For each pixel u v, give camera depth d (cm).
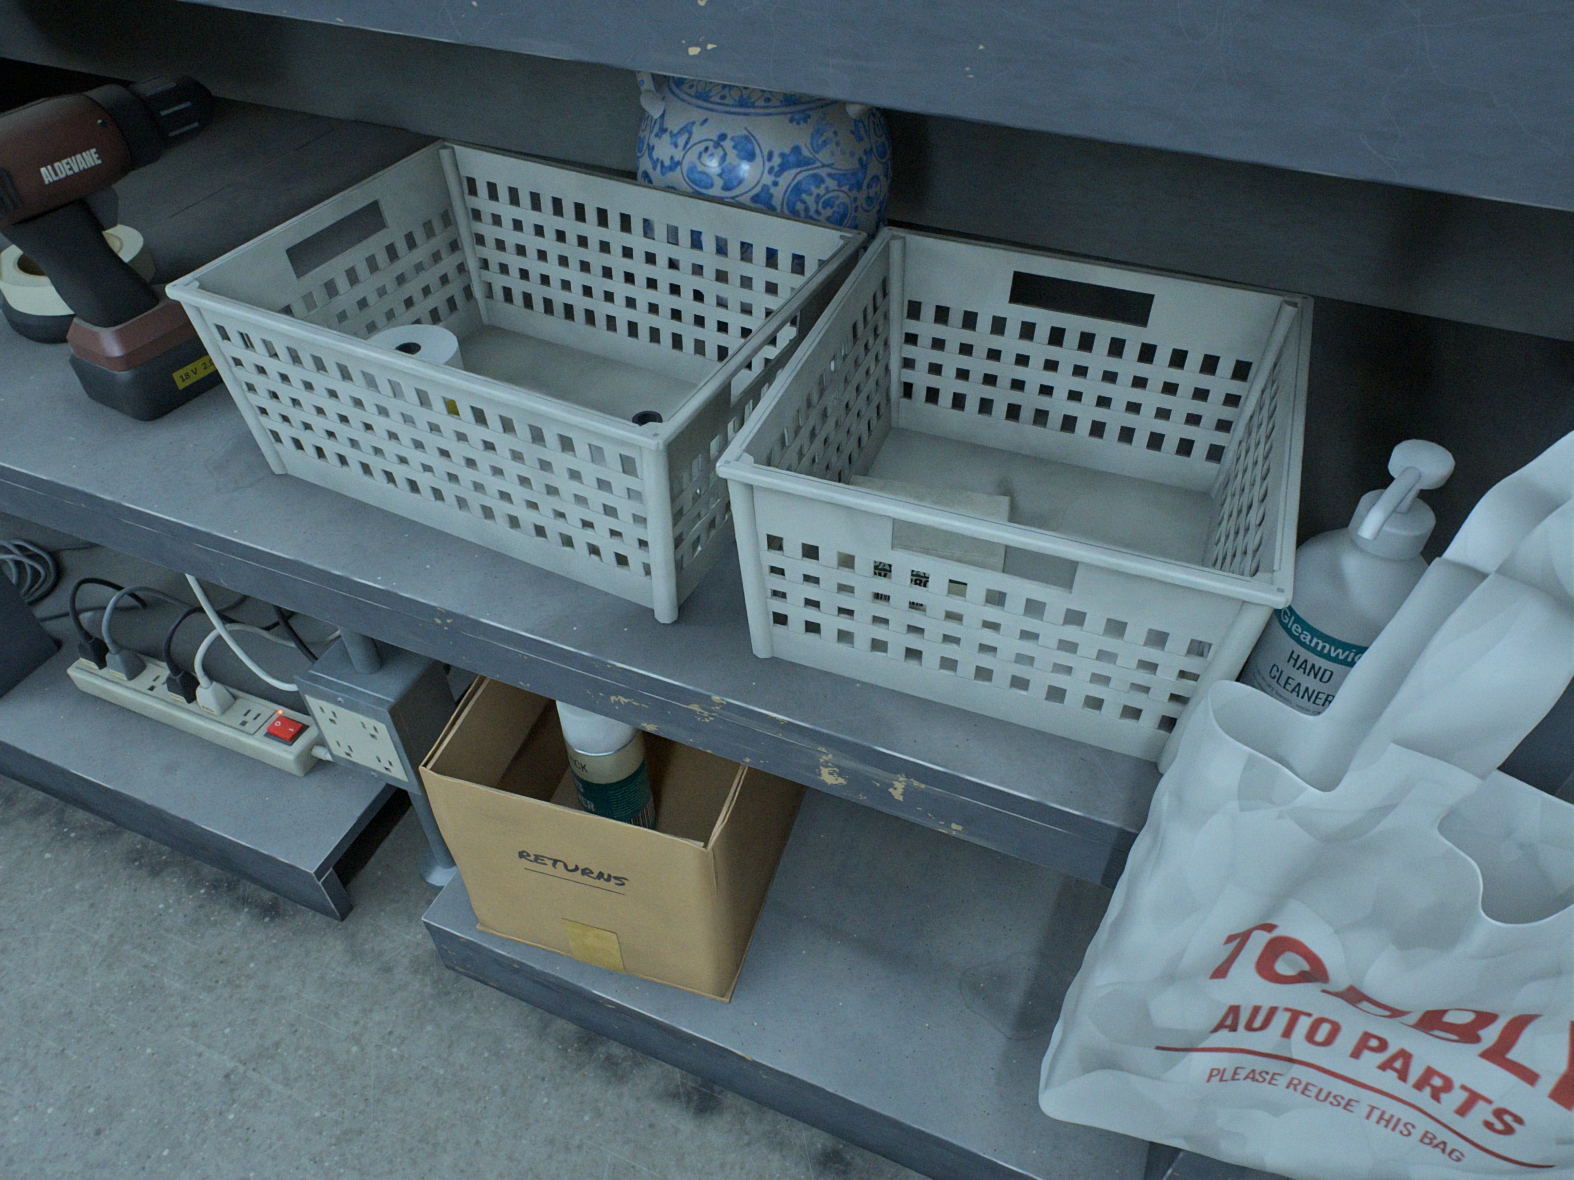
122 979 103.0
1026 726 61.1
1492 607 34.0
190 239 103.9
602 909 86.7
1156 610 51.1
